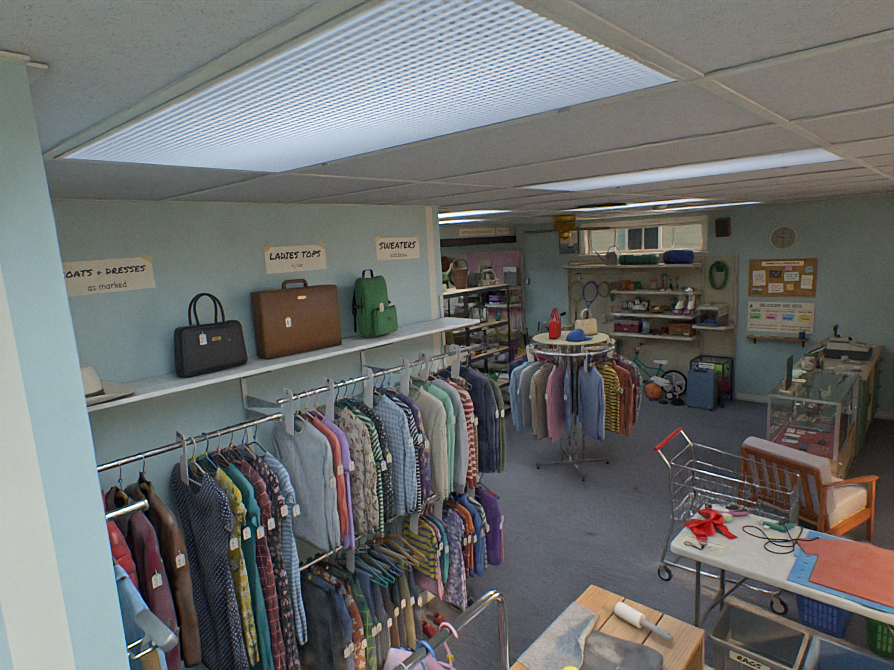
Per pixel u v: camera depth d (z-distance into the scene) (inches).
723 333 308.06
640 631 80.43
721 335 308.92
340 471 97.66
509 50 27.75
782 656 123.88
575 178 93.02
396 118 41.13
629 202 177.24
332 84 31.82
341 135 46.23
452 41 26.07
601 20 24.57
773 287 289.72
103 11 21.49
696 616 120.12
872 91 42.57
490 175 82.17
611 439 260.57
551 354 210.84
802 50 31.30
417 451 113.02
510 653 130.04
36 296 26.99
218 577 87.46
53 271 27.42
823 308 277.19
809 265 277.82
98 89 31.14
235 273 103.11
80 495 29.00
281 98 34.17
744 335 302.98
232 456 96.08
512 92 35.67
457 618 51.05
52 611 28.49
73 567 29.02
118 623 30.86
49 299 27.38
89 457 29.17
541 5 22.51
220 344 93.57
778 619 136.79
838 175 120.41
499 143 55.26
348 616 103.49
